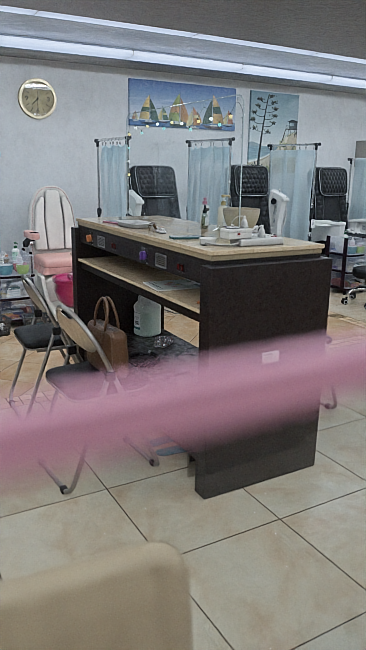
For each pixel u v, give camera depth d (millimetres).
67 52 4982
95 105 6023
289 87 7176
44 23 4195
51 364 4011
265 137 7137
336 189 7248
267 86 7013
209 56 5367
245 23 3485
